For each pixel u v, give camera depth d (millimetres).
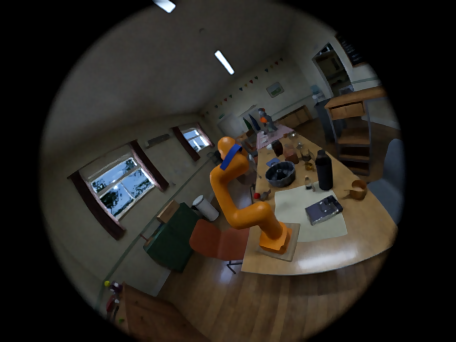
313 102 2408
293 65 1894
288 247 328
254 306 441
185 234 1621
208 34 750
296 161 744
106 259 654
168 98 2061
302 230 351
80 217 578
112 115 1102
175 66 1205
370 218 118
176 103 2541
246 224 319
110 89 669
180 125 3029
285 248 317
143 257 1148
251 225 317
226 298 624
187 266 1316
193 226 1820
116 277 610
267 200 687
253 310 407
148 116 2111
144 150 1945
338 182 351
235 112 3878
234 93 3403
